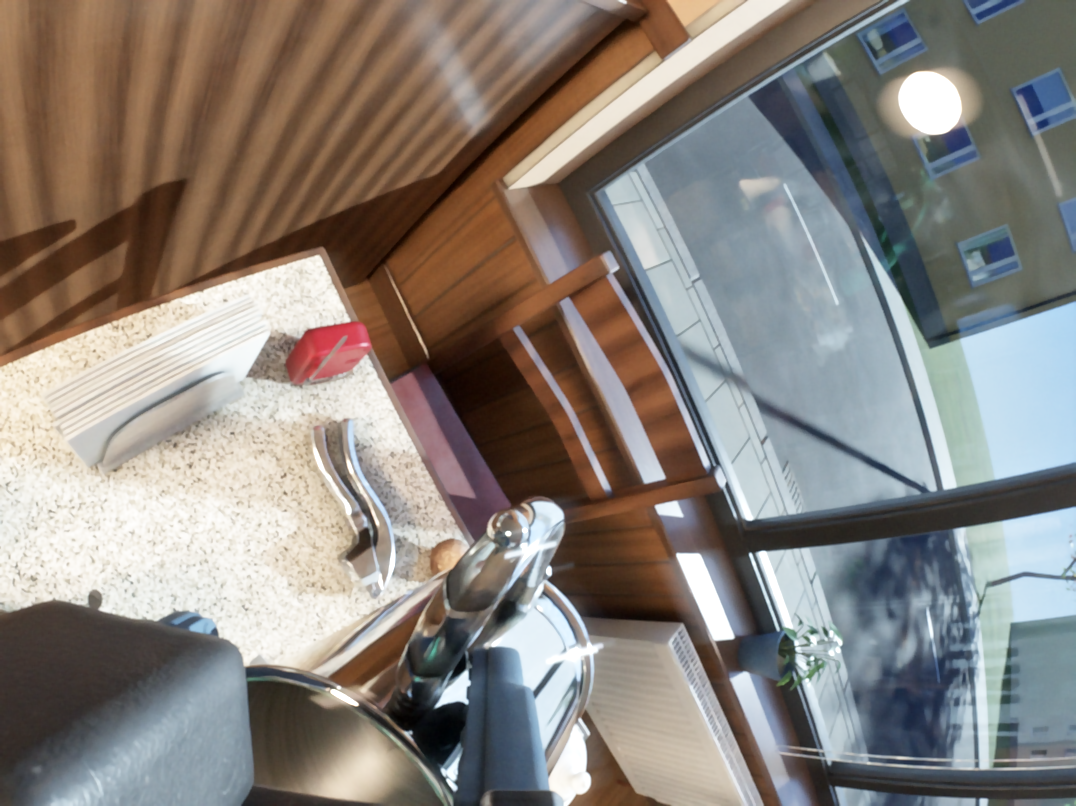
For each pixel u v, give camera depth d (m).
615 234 1.067
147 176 0.475
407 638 0.123
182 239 0.647
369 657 0.107
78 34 0.258
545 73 0.728
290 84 0.478
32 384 0.320
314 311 0.513
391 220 1.045
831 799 1.207
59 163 0.364
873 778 1.095
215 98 0.430
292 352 0.449
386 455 0.528
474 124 0.798
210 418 0.419
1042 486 0.649
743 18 0.615
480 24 0.536
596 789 1.439
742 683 1.086
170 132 0.435
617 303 0.690
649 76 0.714
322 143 0.628
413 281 1.287
